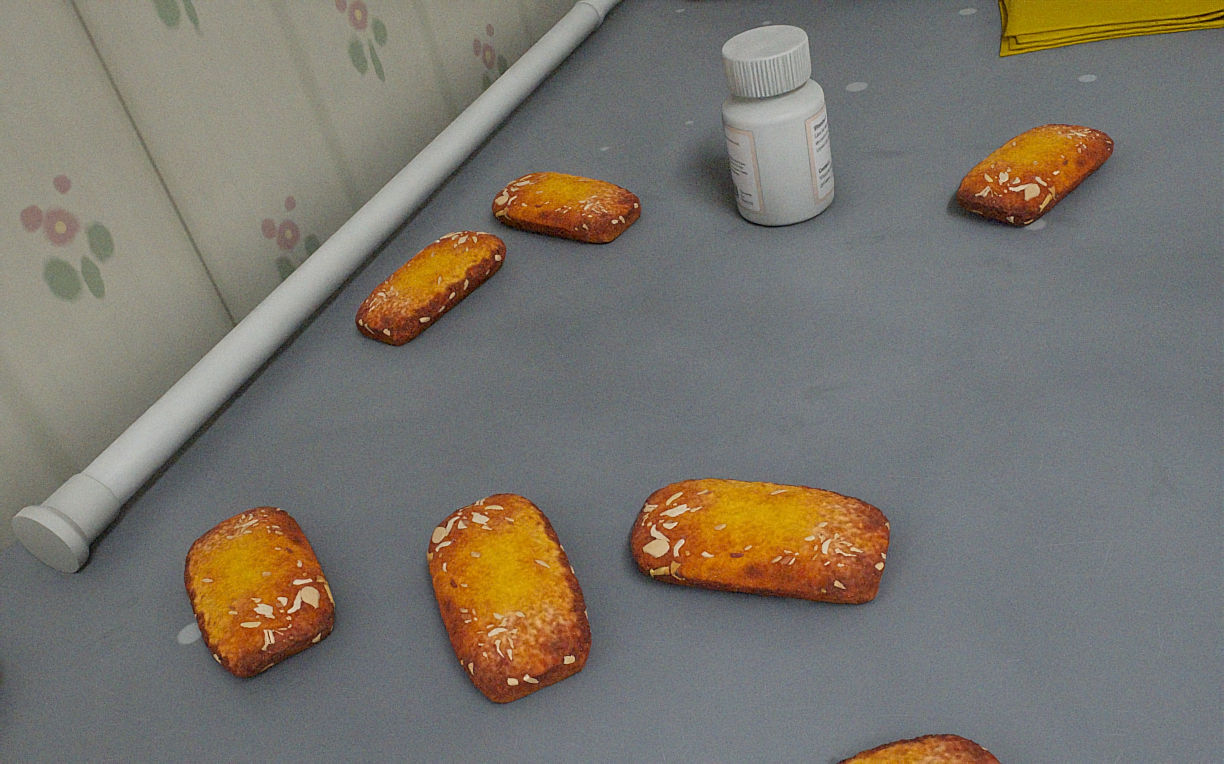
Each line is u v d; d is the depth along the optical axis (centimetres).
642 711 34.6
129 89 55.7
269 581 40.2
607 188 60.1
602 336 51.7
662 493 39.7
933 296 48.6
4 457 51.2
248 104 63.0
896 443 41.7
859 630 35.2
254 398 54.0
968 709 32.2
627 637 37.1
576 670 36.0
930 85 65.2
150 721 38.7
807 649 35.1
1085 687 31.9
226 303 62.7
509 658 35.6
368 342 55.9
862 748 31.9
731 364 47.8
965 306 47.5
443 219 65.1
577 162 67.3
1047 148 52.9
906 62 68.5
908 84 66.0
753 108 52.9
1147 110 57.4
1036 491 38.3
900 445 41.6
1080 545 36.0
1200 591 33.6
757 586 36.1
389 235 63.1
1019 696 32.2
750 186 55.2
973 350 45.0
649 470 43.5
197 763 36.8
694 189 61.3
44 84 51.5
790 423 43.9
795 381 45.9
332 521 45.2
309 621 38.8
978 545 36.9
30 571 47.0
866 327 47.8
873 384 44.7
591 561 40.2
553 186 61.2
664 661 35.9
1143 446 38.9
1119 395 41.1
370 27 72.0
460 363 52.5
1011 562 36.1
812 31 75.8
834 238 54.1
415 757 35.1
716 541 37.1
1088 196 52.2
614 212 58.4
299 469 48.6
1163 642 32.5
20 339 51.4
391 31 74.0
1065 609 34.2
